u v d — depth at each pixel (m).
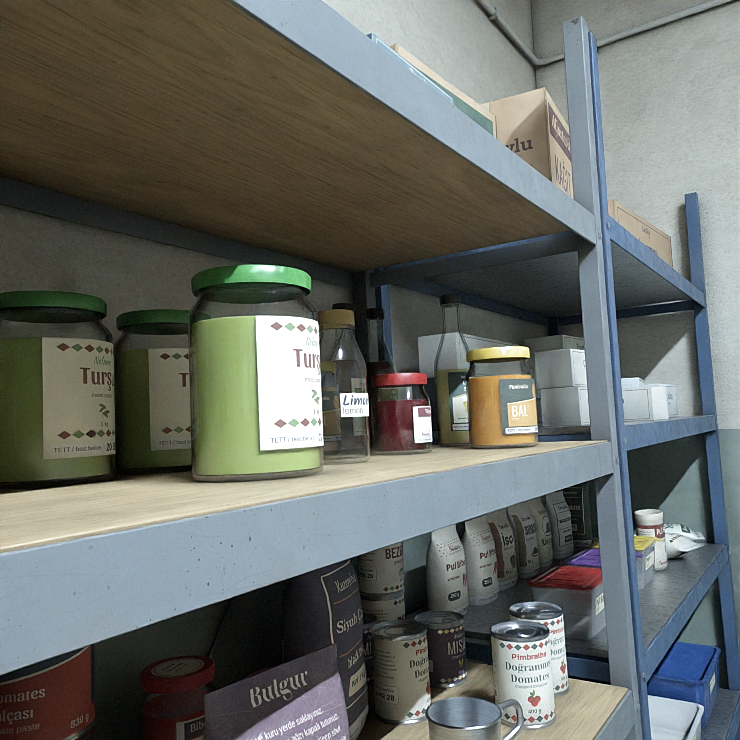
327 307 1.199
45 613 0.278
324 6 0.479
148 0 0.444
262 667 0.996
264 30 0.482
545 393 1.193
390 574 1.105
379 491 0.485
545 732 0.849
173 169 0.725
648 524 1.579
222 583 0.356
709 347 1.898
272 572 0.388
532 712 0.860
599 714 0.893
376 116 0.623
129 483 0.590
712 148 1.956
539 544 1.660
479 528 1.401
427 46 1.610
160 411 0.715
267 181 0.772
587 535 1.877
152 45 0.494
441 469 0.574
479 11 1.893
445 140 0.622
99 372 0.636
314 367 0.574
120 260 0.851
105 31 0.475
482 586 1.352
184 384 0.727
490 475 0.643
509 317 1.896
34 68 0.519
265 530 0.386
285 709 0.519
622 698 0.946
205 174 0.742
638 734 0.975
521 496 0.701
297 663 0.547
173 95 0.567
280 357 0.546
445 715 0.801
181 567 0.335
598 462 0.937
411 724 0.887
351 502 0.456
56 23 0.465
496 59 1.971
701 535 1.838
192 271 0.947
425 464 0.643
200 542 0.346
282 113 0.608
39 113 0.589
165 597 0.326
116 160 0.695
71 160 0.690
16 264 0.742
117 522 0.327
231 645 0.950
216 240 0.975
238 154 0.693
